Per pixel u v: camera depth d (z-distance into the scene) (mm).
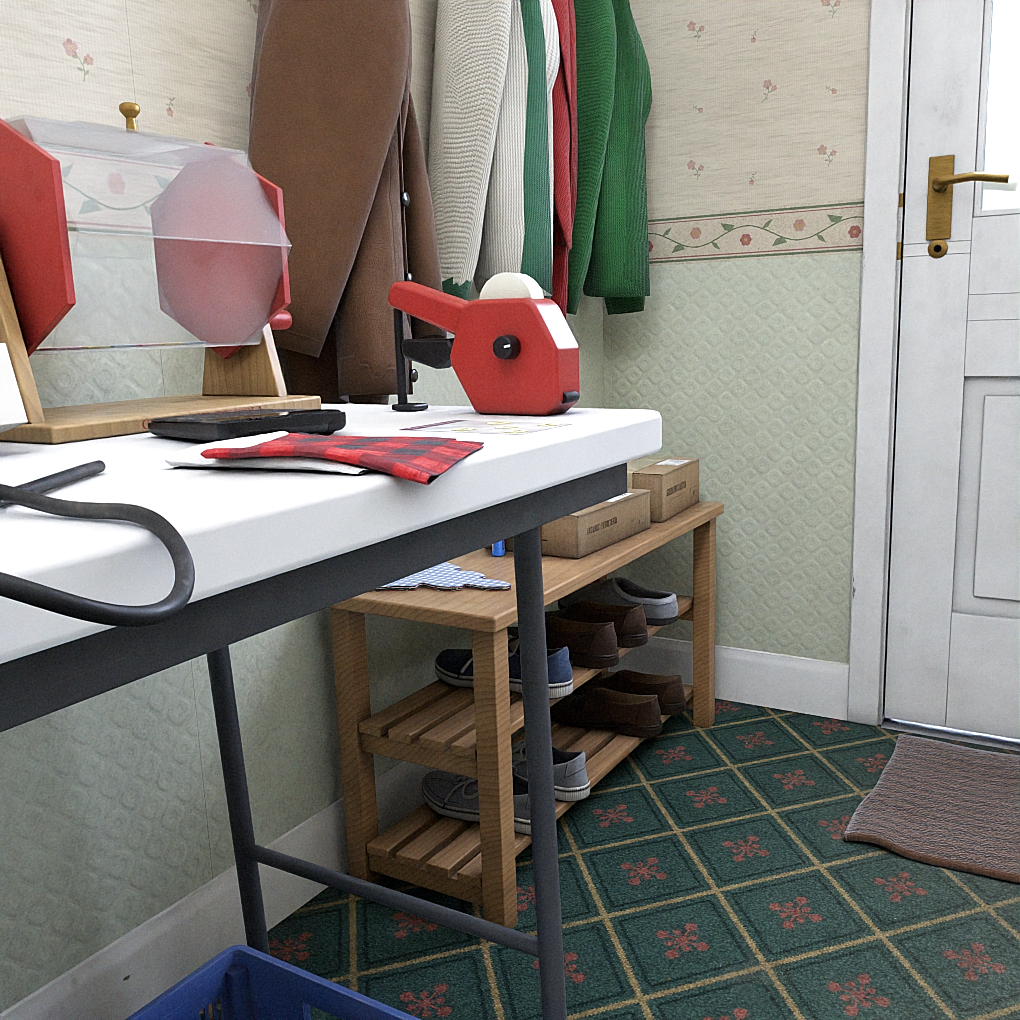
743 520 2091
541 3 1583
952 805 1672
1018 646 1862
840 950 1312
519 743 1630
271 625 528
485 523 703
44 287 811
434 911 1036
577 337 2077
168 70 1160
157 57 1146
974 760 1826
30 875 1081
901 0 1754
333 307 1228
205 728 1280
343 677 1432
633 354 2150
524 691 903
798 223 1925
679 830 1632
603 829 1643
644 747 1952
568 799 1578
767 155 1932
